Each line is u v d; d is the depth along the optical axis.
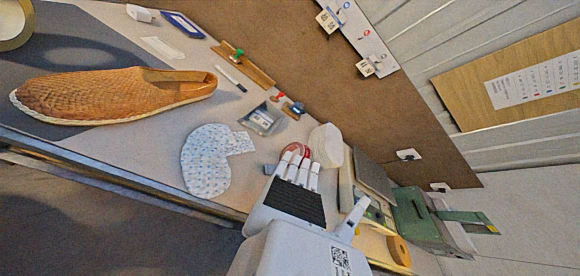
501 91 0.588
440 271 0.747
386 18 0.511
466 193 0.948
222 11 0.491
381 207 0.566
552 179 0.784
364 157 0.662
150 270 0.614
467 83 0.592
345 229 0.162
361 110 0.674
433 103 0.703
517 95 0.587
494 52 0.505
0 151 0.451
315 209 0.164
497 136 0.767
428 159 0.830
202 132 0.304
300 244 0.079
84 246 0.548
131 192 0.581
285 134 0.518
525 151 0.801
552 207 0.720
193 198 0.250
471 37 0.503
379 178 0.641
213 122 0.355
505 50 0.495
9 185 0.518
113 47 0.295
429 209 0.655
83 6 0.303
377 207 0.544
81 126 0.209
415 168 0.917
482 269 0.707
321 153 0.488
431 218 0.624
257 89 0.557
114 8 0.347
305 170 0.256
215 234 0.816
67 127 0.200
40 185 0.556
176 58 0.385
